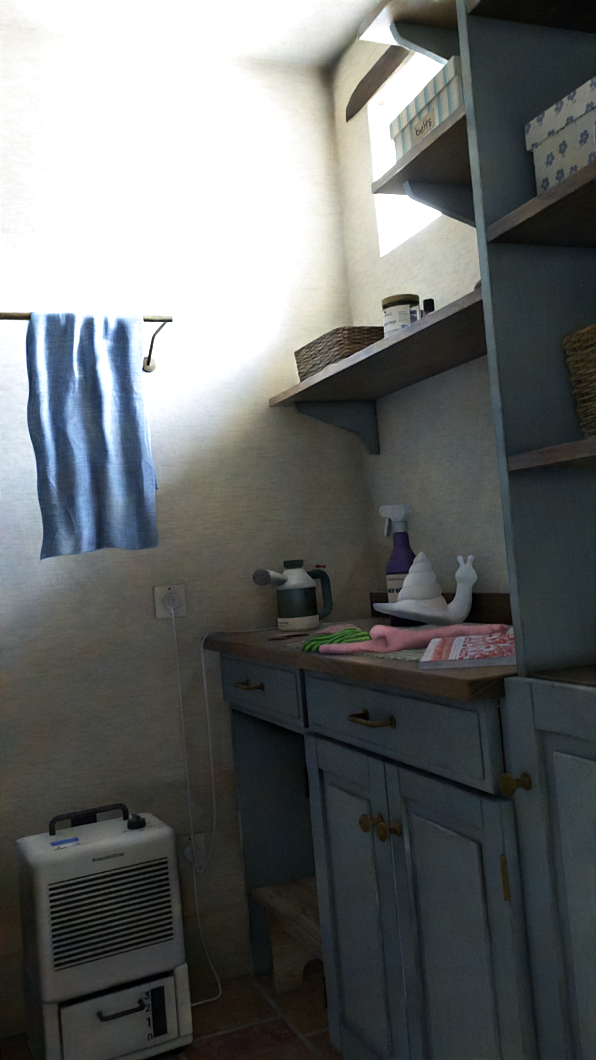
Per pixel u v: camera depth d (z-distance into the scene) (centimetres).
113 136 249.9
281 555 260.4
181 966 212.4
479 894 138.7
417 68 239.0
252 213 263.4
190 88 258.8
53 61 245.2
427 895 153.1
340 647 175.6
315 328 268.5
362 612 268.6
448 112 175.2
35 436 213.9
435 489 237.3
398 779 158.8
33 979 206.0
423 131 184.1
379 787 165.5
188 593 249.9
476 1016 141.8
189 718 247.9
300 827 253.5
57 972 200.5
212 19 245.4
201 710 249.3
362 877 175.5
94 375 219.1
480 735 135.3
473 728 136.5
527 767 128.3
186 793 246.4
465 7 134.1
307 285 268.4
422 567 211.0
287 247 266.8
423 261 235.3
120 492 220.7
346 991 185.9
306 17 248.1
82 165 246.3
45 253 241.3
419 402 241.6
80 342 219.8
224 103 262.3
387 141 257.9
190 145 257.8
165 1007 210.2
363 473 271.4
